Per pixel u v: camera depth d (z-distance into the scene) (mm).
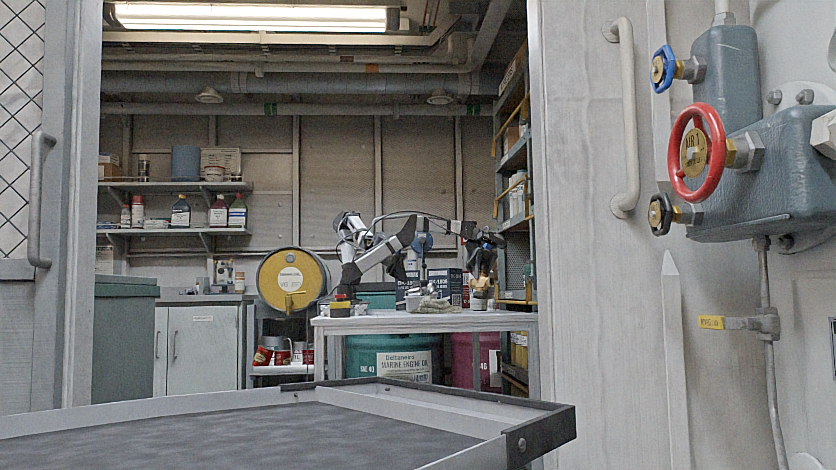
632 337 1206
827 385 858
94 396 1356
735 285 1231
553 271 1207
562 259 1210
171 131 4131
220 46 2974
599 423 1185
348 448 641
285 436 702
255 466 580
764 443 1205
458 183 4197
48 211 1104
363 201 4179
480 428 676
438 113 4028
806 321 892
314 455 616
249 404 895
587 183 1228
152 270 4067
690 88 1263
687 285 1223
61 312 1104
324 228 4143
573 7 1261
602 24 1262
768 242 908
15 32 1175
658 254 1225
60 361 1099
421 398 903
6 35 1173
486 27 3012
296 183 4118
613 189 1231
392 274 2715
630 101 1177
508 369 3159
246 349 3627
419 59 3251
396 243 2419
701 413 1201
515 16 3135
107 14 2590
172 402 849
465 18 3108
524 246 3421
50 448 669
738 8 1287
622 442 1185
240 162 4091
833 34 727
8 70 1168
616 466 1180
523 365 3030
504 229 3225
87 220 1190
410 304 2551
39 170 1061
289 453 626
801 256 900
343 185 4180
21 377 1086
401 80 3493
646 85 1256
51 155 1114
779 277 948
